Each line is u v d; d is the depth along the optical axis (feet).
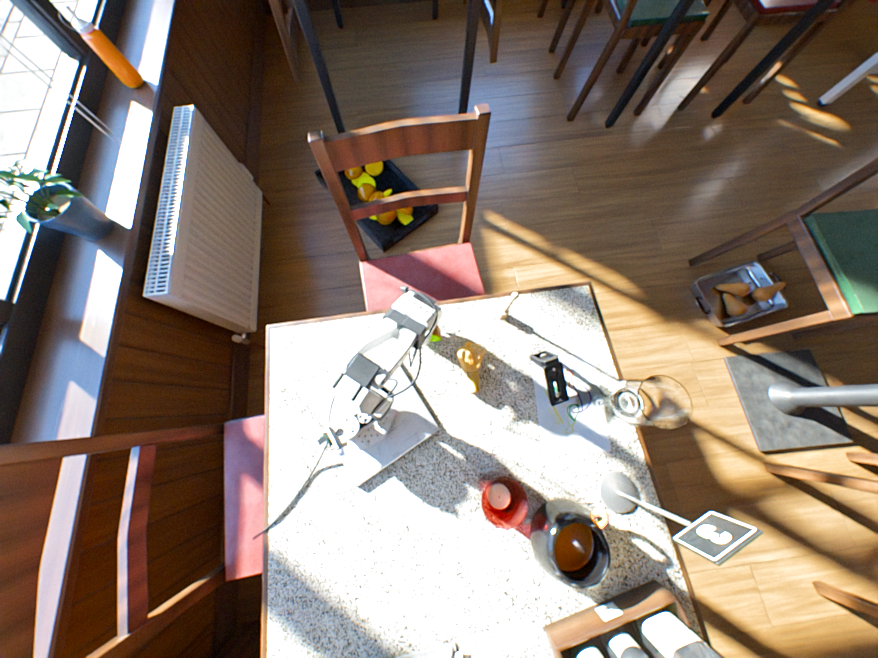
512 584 1.529
